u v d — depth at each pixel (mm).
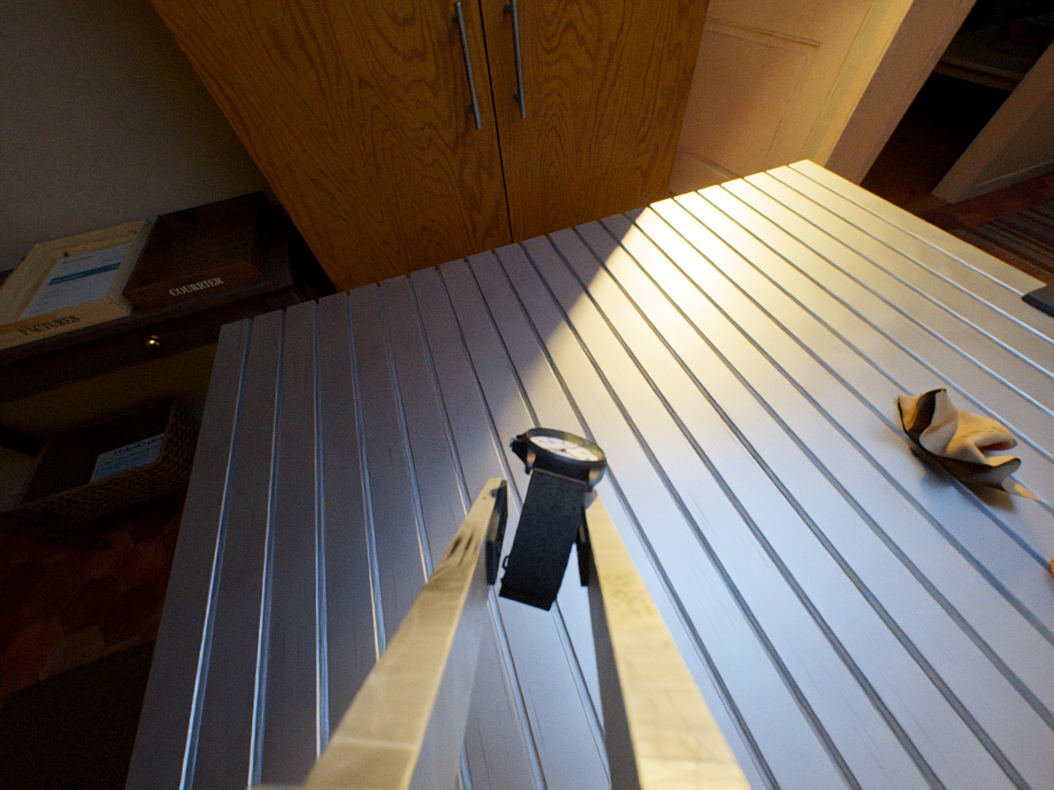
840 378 521
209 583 430
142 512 1403
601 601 70
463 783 323
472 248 855
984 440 394
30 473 1132
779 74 1580
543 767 320
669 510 434
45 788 964
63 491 1085
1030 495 385
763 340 569
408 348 620
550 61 637
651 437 490
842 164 1585
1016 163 2016
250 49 512
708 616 372
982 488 421
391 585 412
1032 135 1879
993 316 559
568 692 347
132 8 687
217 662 384
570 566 409
